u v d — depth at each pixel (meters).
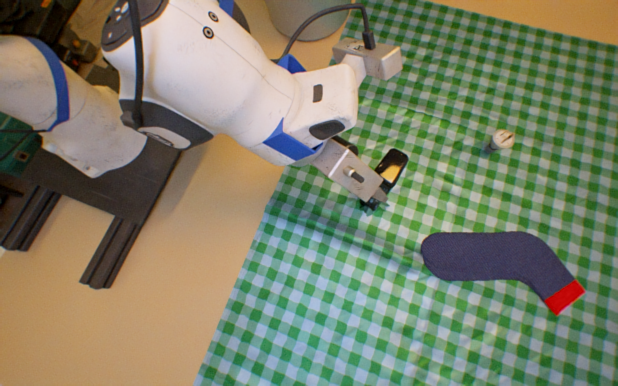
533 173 0.589
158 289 0.564
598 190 0.573
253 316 0.542
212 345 0.531
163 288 0.564
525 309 0.521
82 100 0.463
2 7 1.517
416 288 0.541
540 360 0.499
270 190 0.608
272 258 0.569
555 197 0.574
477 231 0.564
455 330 0.518
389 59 0.289
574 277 0.532
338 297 0.543
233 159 0.632
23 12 1.447
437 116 0.629
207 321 0.544
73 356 0.539
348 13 0.698
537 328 0.513
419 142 0.620
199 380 0.517
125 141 0.561
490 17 0.699
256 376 0.514
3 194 1.449
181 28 0.189
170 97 0.220
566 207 0.568
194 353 0.530
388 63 0.291
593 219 0.559
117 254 0.555
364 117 0.643
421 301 0.534
